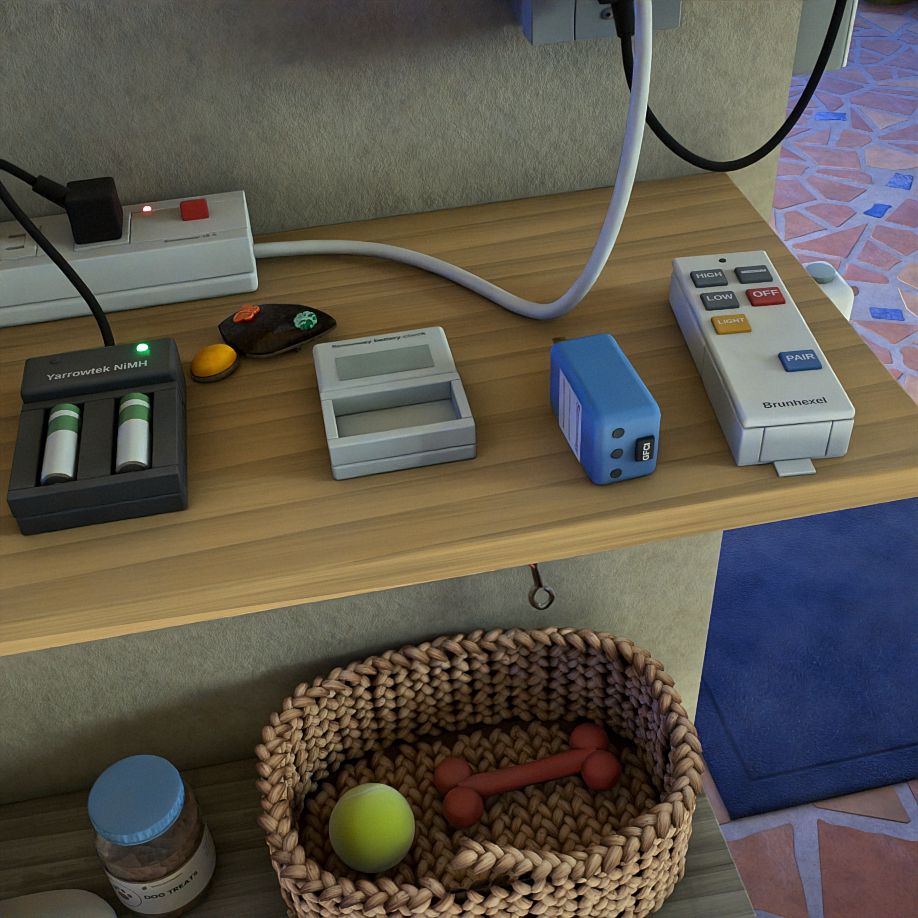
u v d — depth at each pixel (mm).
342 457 483
